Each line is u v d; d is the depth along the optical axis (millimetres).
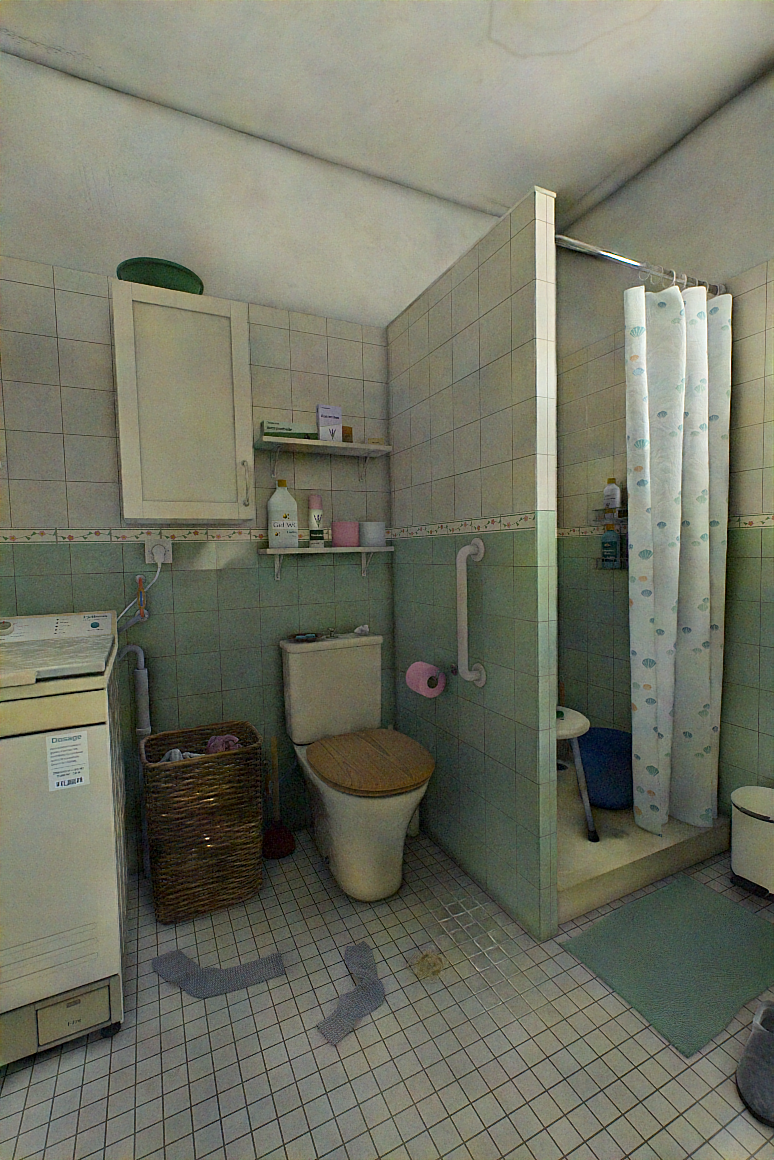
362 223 2056
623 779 1990
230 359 1616
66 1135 980
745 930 1450
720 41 1555
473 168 2040
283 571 1962
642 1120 982
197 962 1384
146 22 1461
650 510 1659
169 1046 1150
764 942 1405
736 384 1773
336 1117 998
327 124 1816
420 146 1923
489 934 1459
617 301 2199
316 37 1512
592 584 2379
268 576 1938
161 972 1349
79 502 1660
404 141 1898
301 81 1650
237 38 1510
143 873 1778
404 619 2081
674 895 1598
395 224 2119
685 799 1767
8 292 1558
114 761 1250
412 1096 1033
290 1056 1120
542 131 1869
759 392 1710
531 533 1381
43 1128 993
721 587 1771
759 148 1687
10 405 1571
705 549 1696
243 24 1471
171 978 1322
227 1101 1032
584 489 2396
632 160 2019
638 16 1475
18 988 1091
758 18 1491
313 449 1924
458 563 1569
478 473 1584
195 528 1817
